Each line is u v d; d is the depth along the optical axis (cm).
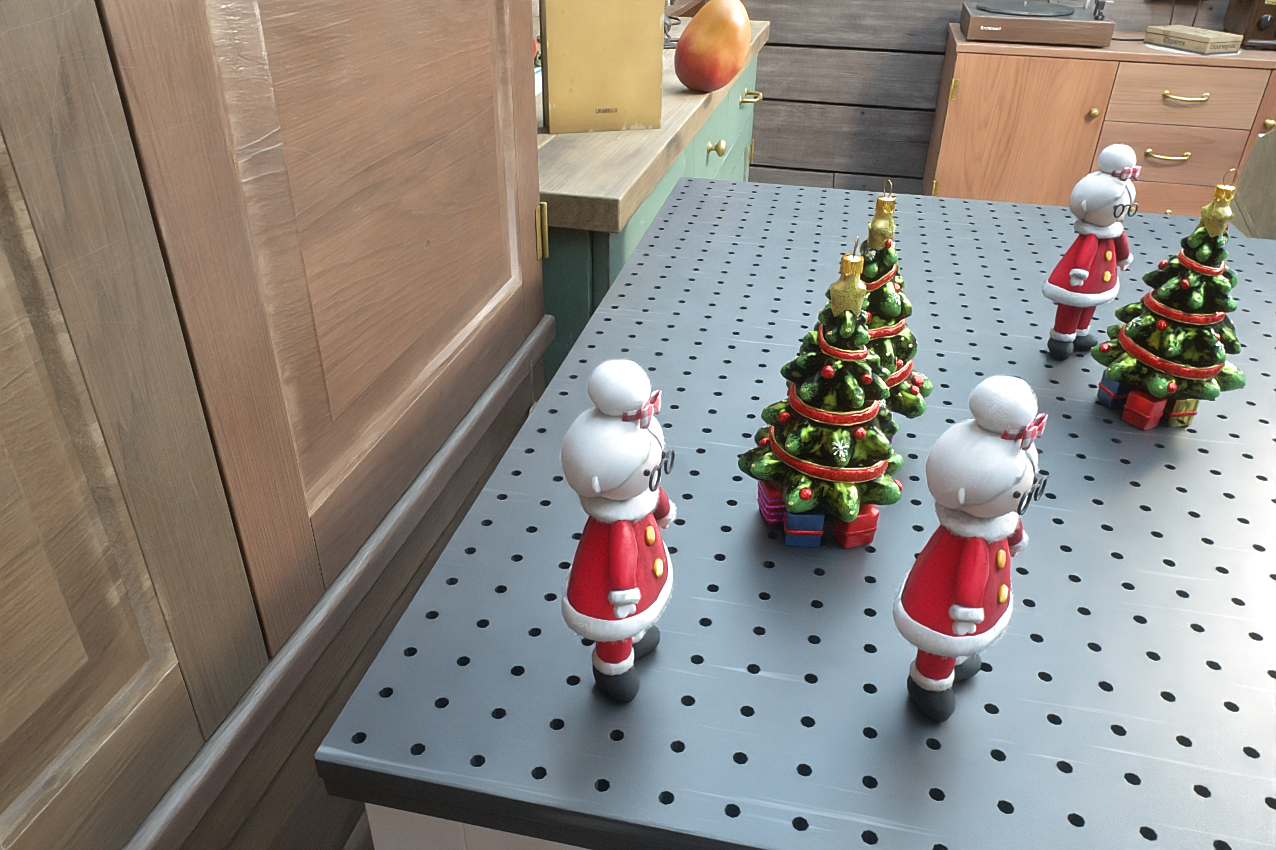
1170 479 56.1
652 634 42.4
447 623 44.3
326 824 68.7
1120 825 35.5
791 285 81.5
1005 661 42.8
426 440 76.8
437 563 48.1
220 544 51.4
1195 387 58.6
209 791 52.1
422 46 67.1
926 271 85.4
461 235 78.5
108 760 45.1
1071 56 254.3
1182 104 254.4
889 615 45.3
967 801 36.3
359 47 58.8
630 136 121.3
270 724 57.6
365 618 70.2
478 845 40.0
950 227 95.7
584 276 106.1
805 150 326.7
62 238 38.3
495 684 41.0
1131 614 45.7
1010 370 68.1
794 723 39.5
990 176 275.2
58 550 40.7
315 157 55.7
